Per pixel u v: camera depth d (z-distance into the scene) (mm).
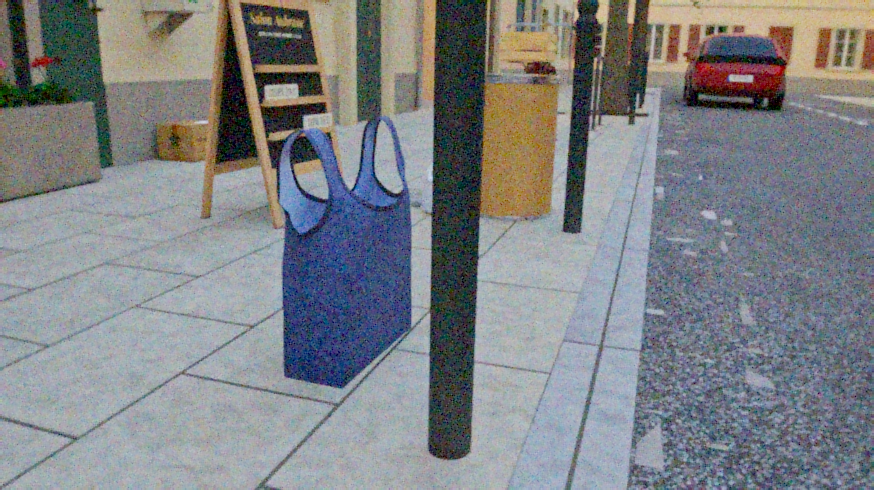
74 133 3595
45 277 2145
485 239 2731
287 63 2952
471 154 1061
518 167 3005
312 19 3129
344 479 1146
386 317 1636
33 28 3736
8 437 1234
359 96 7743
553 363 1616
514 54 5257
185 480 1128
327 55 7025
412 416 1357
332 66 7159
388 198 1778
